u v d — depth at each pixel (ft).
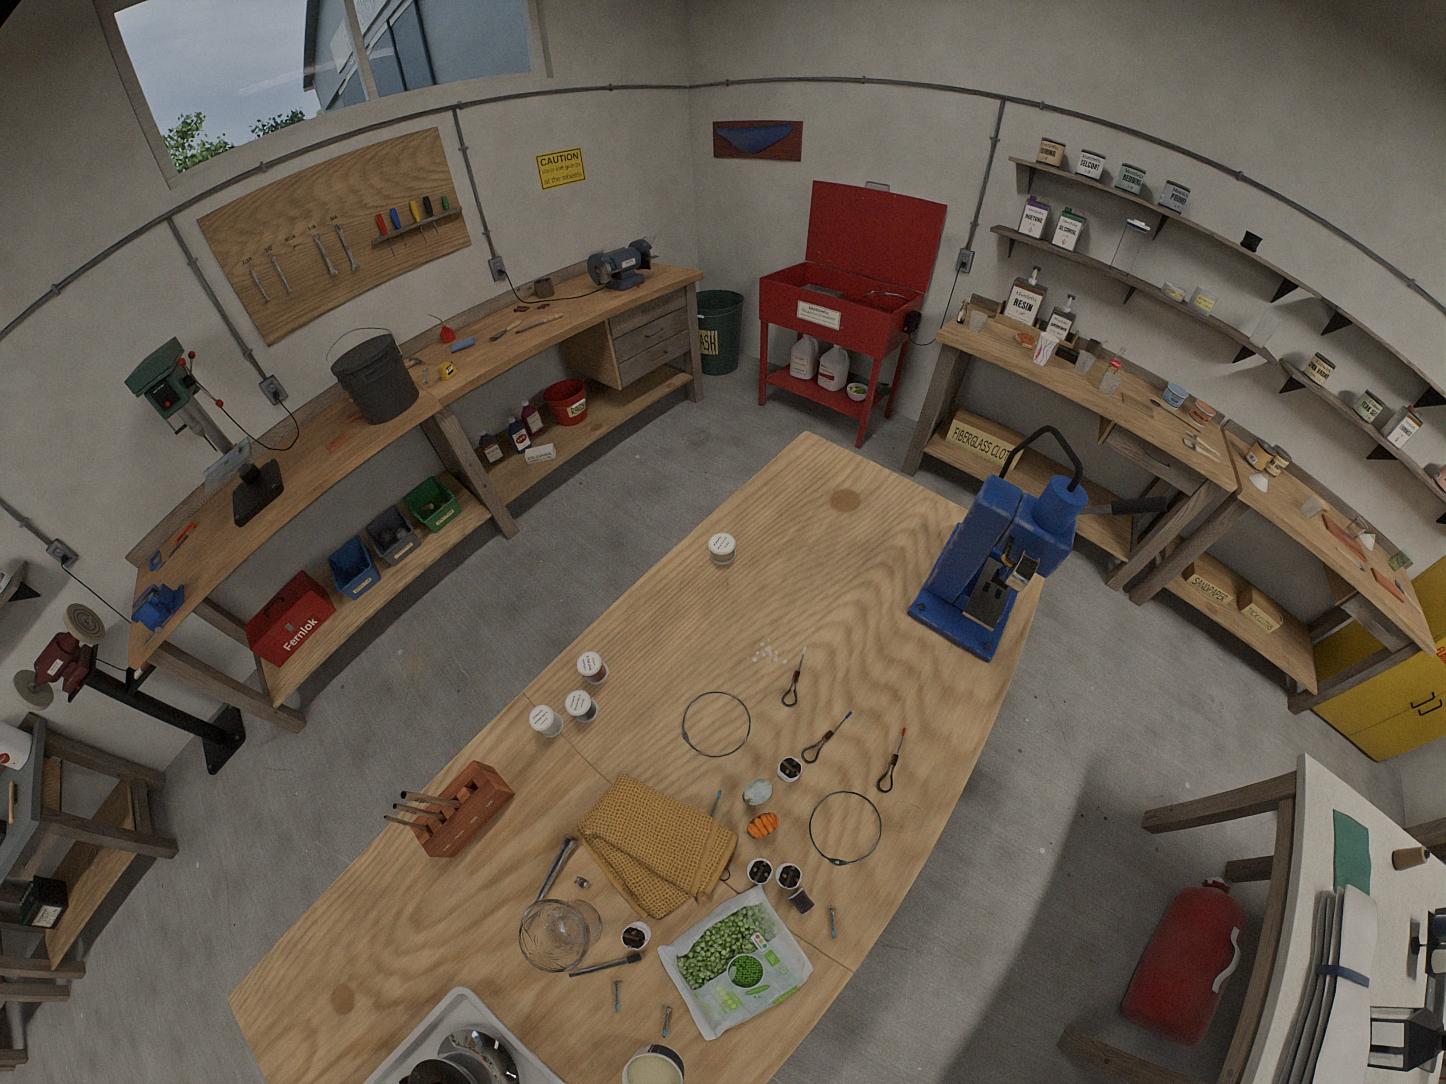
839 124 5.495
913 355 8.018
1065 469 7.124
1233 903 2.432
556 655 5.740
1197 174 2.908
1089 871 3.761
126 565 2.879
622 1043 1.335
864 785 2.156
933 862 4.096
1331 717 4.014
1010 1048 2.640
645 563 6.702
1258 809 2.460
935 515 3.349
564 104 4.907
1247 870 2.961
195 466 3.469
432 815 1.697
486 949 1.558
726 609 2.844
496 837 1.935
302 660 4.716
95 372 1.853
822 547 3.152
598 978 1.535
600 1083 1.192
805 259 7.724
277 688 4.405
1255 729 4.443
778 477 3.603
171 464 3.148
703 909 1.778
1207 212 3.135
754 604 2.866
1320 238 2.172
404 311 5.179
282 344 3.893
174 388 2.281
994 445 6.897
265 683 4.490
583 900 1.776
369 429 4.367
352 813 4.130
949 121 4.540
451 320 5.853
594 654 2.466
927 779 2.155
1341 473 3.409
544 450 7.071
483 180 4.875
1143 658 5.467
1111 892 3.544
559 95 4.735
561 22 3.810
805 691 2.500
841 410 8.029
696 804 2.109
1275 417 3.947
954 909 3.740
